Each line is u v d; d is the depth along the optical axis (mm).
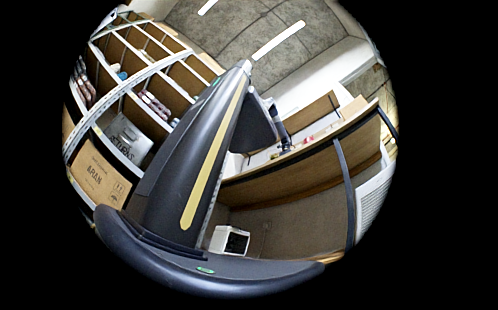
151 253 73
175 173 207
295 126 1484
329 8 1249
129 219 148
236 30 2380
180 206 181
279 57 2573
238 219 1283
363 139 514
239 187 1080
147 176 234
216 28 2415
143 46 1246
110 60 1014
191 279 52
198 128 289
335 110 1176
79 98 416
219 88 437
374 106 374
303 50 2291
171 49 1592
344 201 600
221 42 2632
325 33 1798
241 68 627
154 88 1191
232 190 1144
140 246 74
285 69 2713
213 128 310
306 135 1368
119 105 877
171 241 138
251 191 1088
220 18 2231
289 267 128
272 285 51
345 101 1102
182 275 54
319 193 836
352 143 558
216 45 2699
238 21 2223
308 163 737
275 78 2919
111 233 64
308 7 1508
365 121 422
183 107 1270
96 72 685
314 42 2067
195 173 230
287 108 2009
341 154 473
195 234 178
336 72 1459
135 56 973
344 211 545
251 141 703
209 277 63
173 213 166
